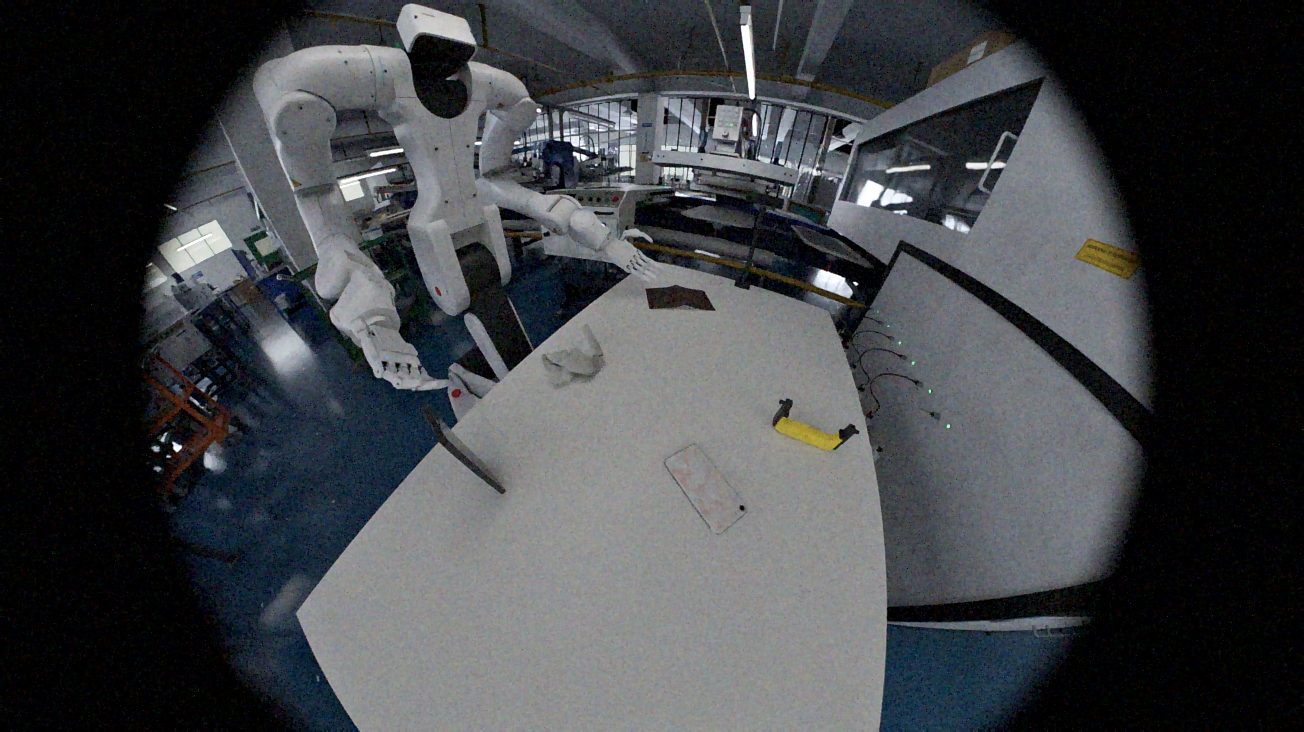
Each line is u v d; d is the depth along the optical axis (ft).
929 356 1.818
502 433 1.243
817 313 2.551
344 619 0.422
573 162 8.331
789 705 0.424
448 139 0.939
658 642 0.631
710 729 0.396
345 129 8.863
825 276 11.312
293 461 2.433
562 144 7.442
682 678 0.534
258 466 2.053
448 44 0.539
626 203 3.862
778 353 1.906
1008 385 0.890
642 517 0.995
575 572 0.804
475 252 1.631
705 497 1.049
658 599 0.750
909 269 2.297
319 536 1.821
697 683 0.519
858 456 1.213
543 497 1.021
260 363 4.179
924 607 0.898
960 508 1.029
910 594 1.085
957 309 1.482
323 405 3.514
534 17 4.660
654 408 1.443
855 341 3.560
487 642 0.553
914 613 0.942
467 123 0.971
